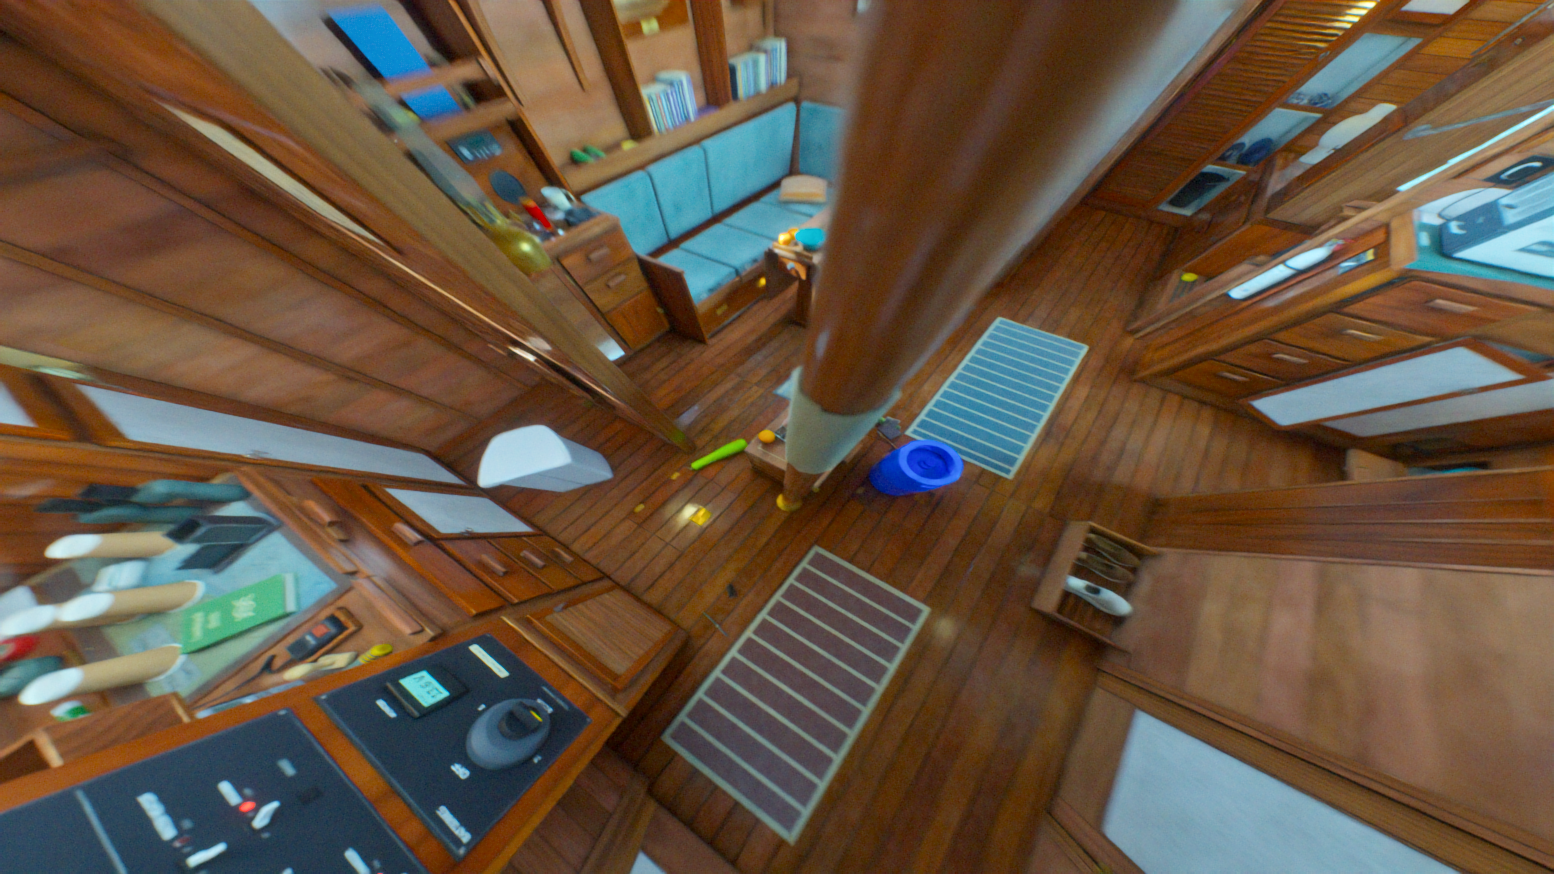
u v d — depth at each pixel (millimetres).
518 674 711
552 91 1293
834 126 1986
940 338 176
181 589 692
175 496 721
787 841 1089
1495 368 1179
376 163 370
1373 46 1958
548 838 862
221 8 264
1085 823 1021
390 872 370
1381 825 671
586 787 1031
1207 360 1694
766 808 1124
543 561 1178
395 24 909
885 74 78
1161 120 2332
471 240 478
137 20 284
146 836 314
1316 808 743
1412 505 943
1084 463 1739
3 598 710
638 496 1666
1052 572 1443
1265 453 1761
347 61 936
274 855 341
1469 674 706
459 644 704
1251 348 1553
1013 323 2239
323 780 410
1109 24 60
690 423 1881
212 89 348
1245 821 804
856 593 1443
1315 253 1406
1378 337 1297
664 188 1690
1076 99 71
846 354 185
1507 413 1326
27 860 277
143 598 650
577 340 734
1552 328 1100
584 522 1604
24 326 846
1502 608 729
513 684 681
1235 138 2257
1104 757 1097
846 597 1435
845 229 120
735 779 1159
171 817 331
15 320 833
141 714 398
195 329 1040
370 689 534
